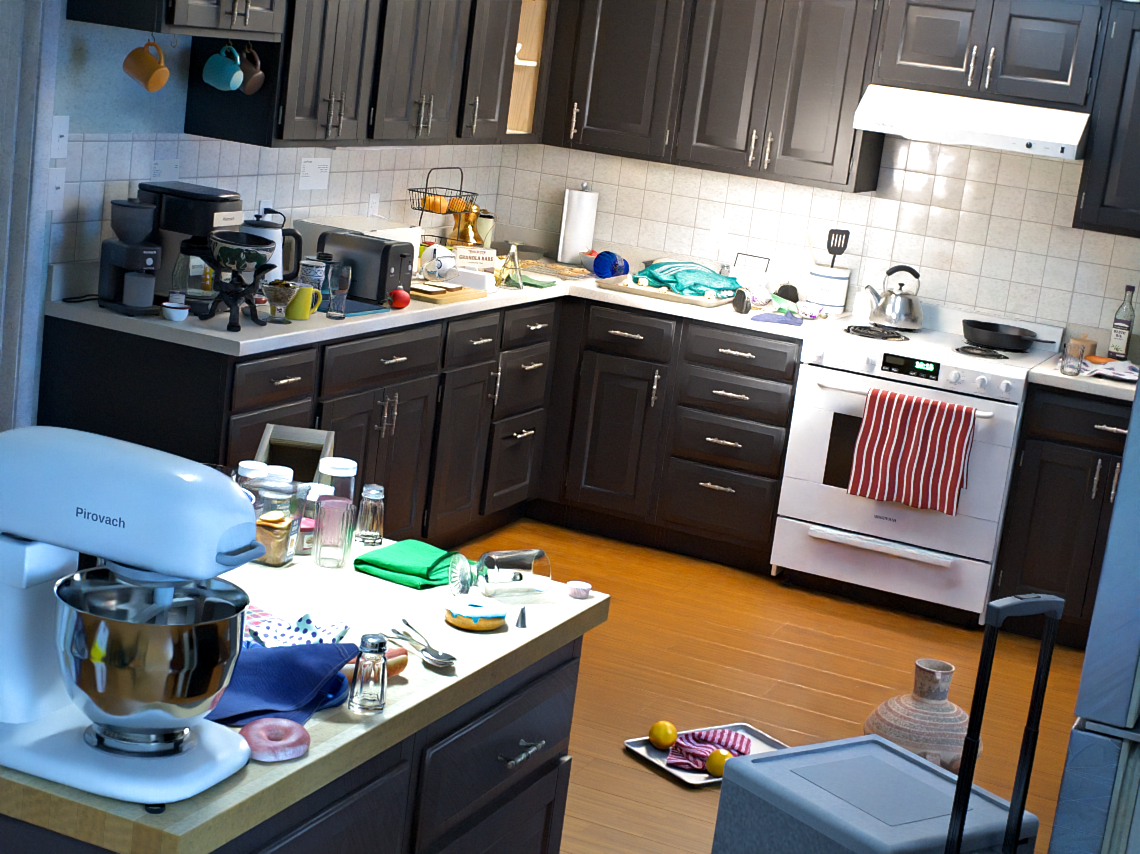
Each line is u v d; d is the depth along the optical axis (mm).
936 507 6497
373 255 5973
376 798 2613
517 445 6910
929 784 3640
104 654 2172
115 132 5470
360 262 5994
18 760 2229
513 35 6898
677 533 7096
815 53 6851
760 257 7294
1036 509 6467
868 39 6767
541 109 7281
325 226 6267
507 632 2988
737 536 6910
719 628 6274
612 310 6986
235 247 5185
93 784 2194
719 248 7428
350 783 2570
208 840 2202
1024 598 3282
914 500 6506
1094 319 6905
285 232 5864
